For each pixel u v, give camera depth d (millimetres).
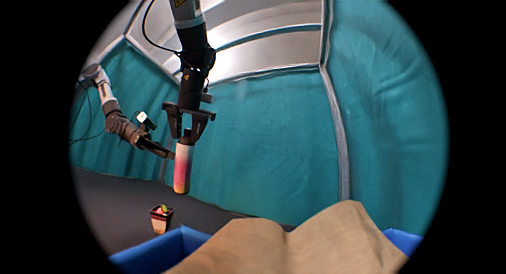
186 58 164
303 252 61
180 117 239
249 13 650
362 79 216
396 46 71
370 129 231
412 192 68
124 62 307
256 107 603
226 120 644
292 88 555
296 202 369
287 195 391
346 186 299
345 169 322
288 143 462
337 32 261
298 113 494
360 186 244
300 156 425
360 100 267
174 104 214
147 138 198
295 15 668
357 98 283
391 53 93
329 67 465
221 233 77
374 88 171
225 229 84
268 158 484
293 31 374
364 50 168
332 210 77
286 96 550
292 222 346
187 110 224
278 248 65
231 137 575
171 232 64
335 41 302
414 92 72
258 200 441
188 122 768
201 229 239
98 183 163
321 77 527
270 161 475
